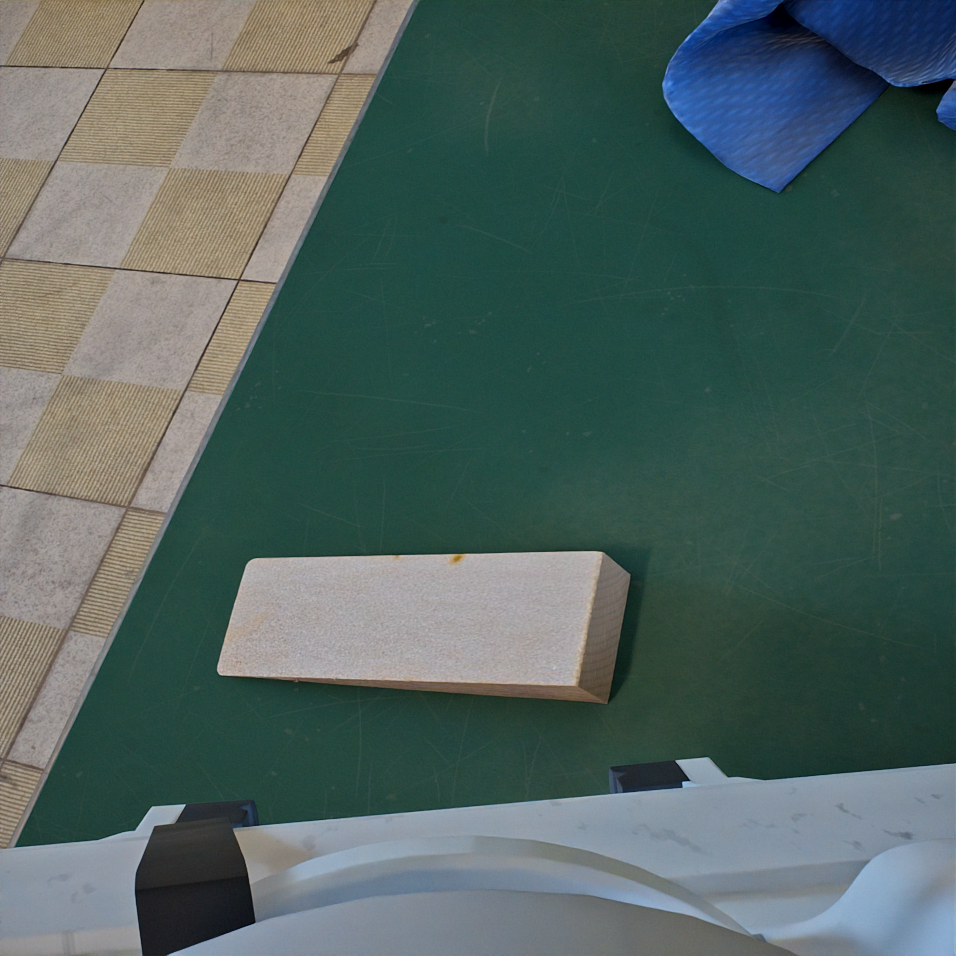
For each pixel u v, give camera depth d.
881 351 0.452
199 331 1.602
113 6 1.875
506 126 0.538
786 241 0.479
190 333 1.605
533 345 0.494
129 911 0.156
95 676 0.497
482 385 0.494
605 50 0.537
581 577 0.426
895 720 0.405
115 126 1.781
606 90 0.529
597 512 0.461
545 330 0.495
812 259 0.473
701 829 0.168
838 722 0.409
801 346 0.461
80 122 1.804
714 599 0.436
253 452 0.514
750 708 0.419
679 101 0.500
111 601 1.491
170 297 1.637
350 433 0.504
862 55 0.489
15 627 1.517
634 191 0.507
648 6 0.539
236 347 1.576
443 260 0.521
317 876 0.125
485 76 0.551
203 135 1.726
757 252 0.481
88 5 1.892
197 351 1.591
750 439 0.454
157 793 0.470
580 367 0.485
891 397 0.445
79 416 1.608
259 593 0.485
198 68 1.776
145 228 1.693
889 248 0.466
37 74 1.868
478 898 0.096
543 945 0.088
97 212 1.730
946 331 0.448
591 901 0.097
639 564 0.449
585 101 0.530
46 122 1.825
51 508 1.567
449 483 0.482
